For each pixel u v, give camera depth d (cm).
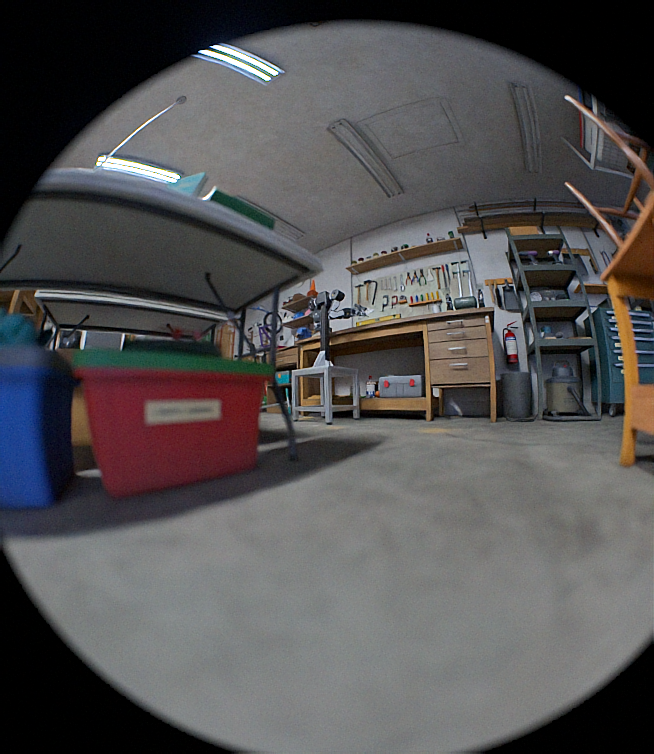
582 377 143.2
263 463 69.0
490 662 5.9
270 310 389.5
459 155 116.6
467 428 130.7
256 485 50.0
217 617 11.3
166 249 43.0
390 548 27.1
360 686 6.0
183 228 37.4
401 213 231.0
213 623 10.3
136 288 56.5
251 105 48.1
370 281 267.7
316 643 10.8
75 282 29.3
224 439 53.1
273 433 130.6
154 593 10.6
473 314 154.1
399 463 69.6
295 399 195.1
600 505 21.9
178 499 35.4
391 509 39.4
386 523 34.3
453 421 168.8
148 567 14.1
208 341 51.8
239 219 41.8
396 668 7.8
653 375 72.0
